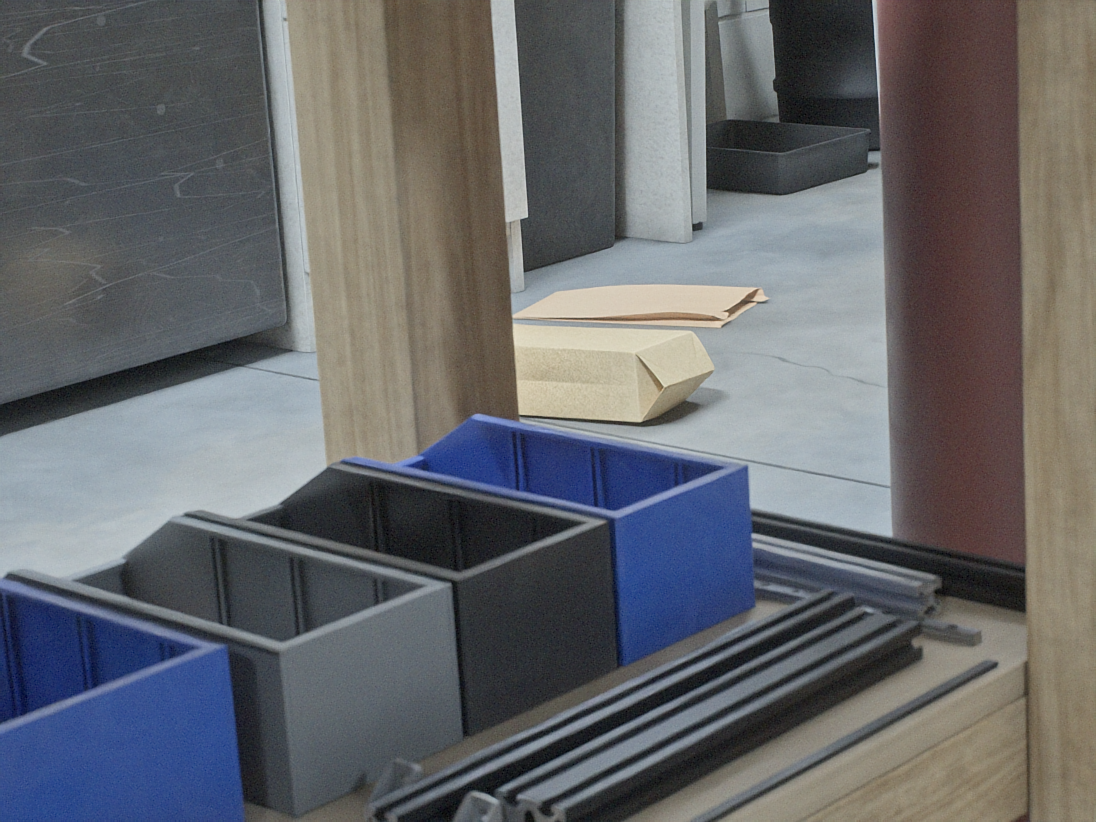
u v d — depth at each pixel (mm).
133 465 2826
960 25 1480
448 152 1528
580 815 1099
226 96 3136
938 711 1225
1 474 2825
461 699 1221
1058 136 1190
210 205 3140
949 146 1499
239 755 1164
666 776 1150
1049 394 1227
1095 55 1167
